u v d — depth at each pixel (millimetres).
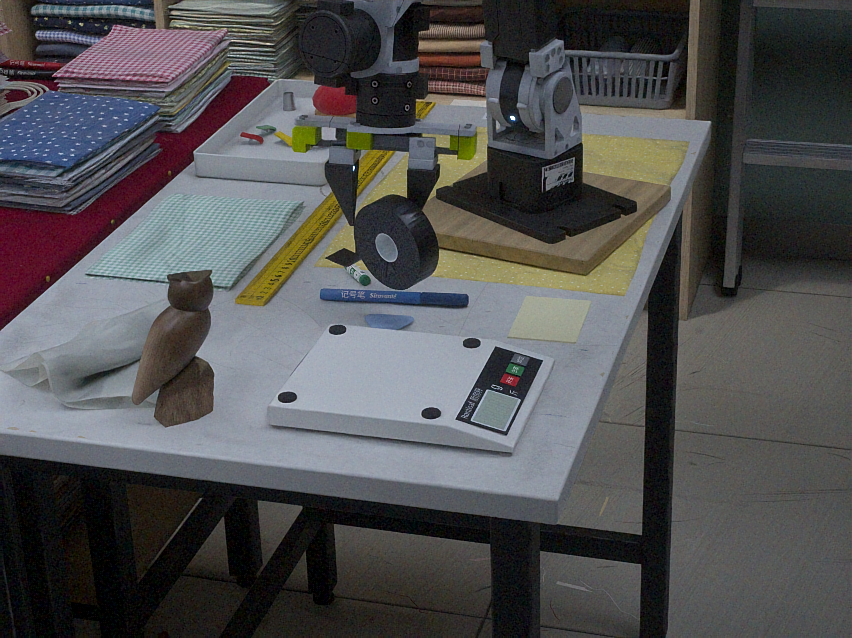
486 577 2562
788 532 2646
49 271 1742
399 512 1410
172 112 2095
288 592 2543
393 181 1941
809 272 3510
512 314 1620
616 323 1595
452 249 1756
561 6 3478
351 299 1651
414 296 1639
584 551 2347
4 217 1872
